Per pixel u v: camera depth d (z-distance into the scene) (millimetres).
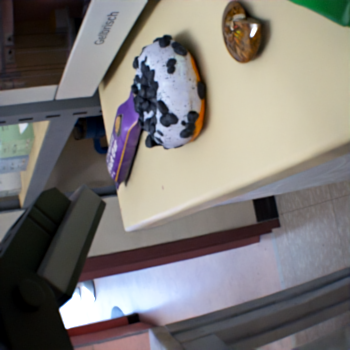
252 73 266
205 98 323
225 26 266
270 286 1916
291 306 474
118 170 481
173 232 1646
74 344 3140
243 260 2103
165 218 437
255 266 2012
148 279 3402
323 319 500
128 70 463
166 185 409
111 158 482
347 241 1452
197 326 456
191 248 1717
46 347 63
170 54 316
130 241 1581
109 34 400
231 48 264
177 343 418
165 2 362
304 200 1646
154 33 390
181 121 315
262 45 252
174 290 2948
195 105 314
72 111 610
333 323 1545
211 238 1683
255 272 2017
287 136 244
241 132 287
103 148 1298
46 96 510
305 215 1650
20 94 485
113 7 354
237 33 251
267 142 262
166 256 1674
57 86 491
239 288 2166
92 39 402
